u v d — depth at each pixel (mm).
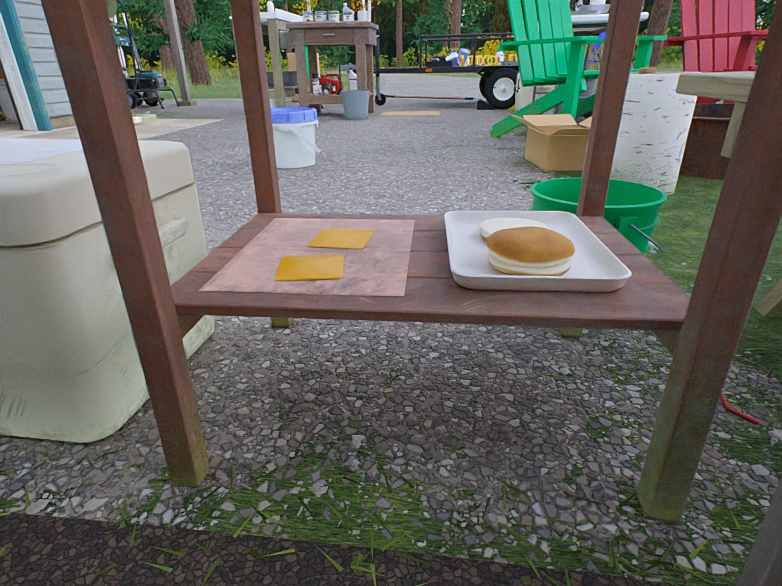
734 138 835
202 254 873
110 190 453
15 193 527
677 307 515
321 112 5415
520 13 3051
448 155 2776
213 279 601
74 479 626
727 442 668
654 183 1827
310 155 2519
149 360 532
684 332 486
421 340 922
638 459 641
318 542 536
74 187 585
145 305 502
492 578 497
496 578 497
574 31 4385
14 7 3725
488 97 5316
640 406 738
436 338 928
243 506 581
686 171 2170
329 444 673
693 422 497
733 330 452
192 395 584
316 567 510
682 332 490
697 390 481
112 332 661
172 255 784
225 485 611
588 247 663
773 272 1188
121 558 525
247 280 596
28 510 585
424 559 516
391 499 587
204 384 805
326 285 579
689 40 3101
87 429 663
